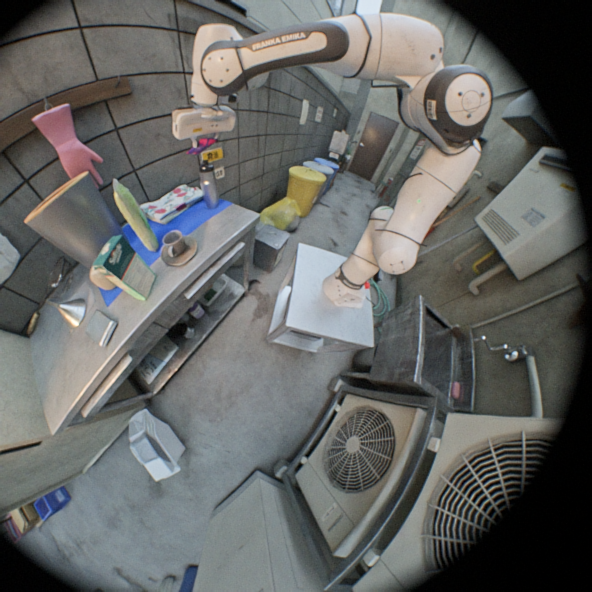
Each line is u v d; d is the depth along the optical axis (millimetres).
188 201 557
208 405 824
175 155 564
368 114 1806
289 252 1499
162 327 443
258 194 1430
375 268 365
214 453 644
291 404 821
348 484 244
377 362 601
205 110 241
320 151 2063
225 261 497
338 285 501
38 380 195
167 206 573
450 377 279
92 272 313
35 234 243
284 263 1424
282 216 1519
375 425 367
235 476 552
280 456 628
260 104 643
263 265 1341
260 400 845
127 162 414
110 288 361
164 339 877
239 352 1017
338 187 2566
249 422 767
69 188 186
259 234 1146
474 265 322
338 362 948
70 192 193
